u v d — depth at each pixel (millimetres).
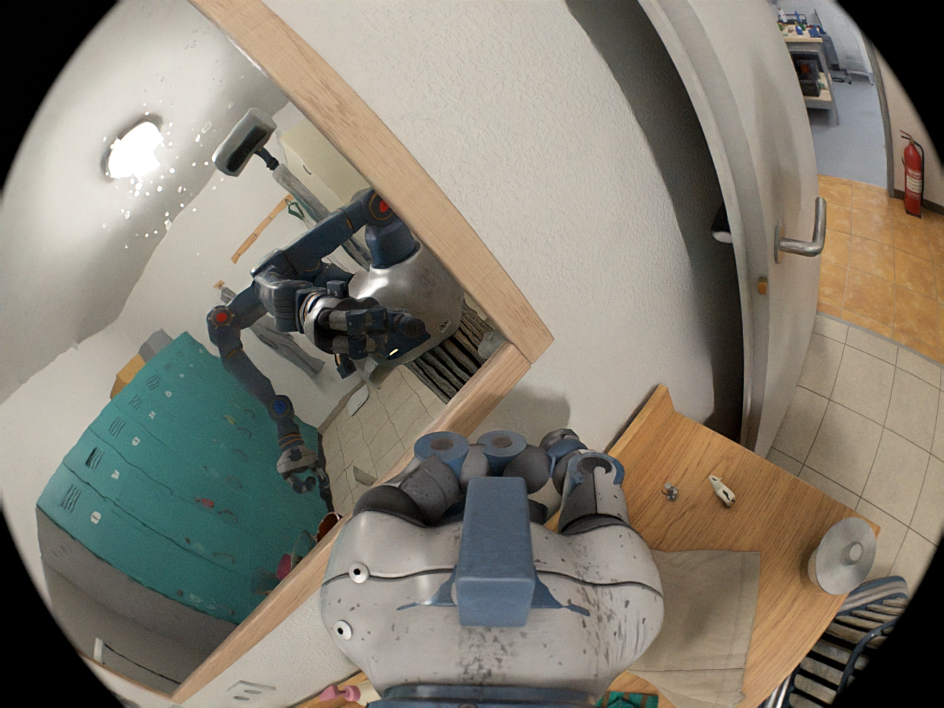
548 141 264
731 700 135
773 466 309
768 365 393
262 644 285
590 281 339
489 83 221
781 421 879
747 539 279
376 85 185
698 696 167
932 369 367
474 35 198
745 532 287
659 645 246
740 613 220
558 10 214
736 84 168
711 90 179
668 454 432
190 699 229
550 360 346
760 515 285
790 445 825
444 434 140
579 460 140
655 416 438
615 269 352
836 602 131
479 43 202
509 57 218
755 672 149
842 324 847
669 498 376
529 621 55
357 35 161
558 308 329
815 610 148
